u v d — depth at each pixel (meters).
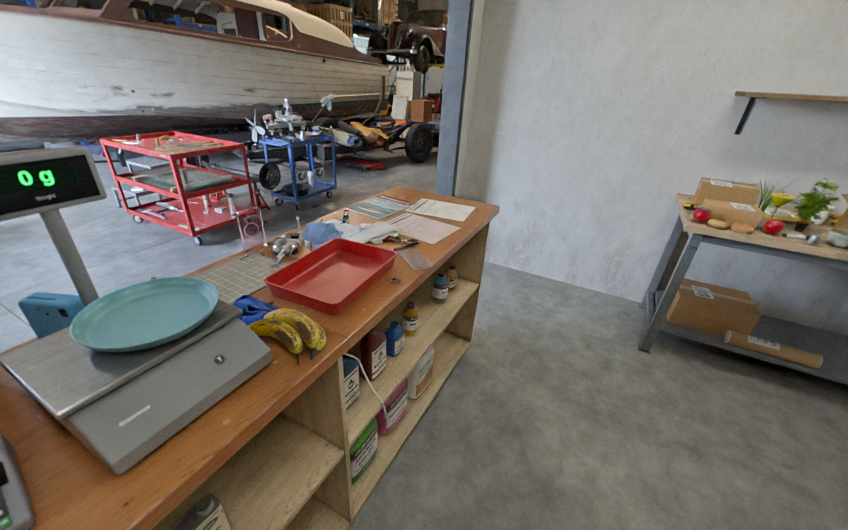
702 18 2.035
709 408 1.928
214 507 0.819
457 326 2.181
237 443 0.627
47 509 0.507
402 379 1.345
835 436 1.802
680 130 2.283
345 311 0.950
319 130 5.597
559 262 3.018
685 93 2.200
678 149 2.326
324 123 6.985
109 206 4.240
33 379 0.577
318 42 6.641
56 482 0.540
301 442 1.099
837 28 1.818
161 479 0.550
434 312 1.724
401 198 1.820
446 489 1.499
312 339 0.776
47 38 3.814
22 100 4.074
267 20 8.838
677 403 1.950
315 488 0.988
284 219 4.089
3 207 0.584
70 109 4.326
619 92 2.356
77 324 0.666
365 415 1.194
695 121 2.230
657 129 2.337
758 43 1.970
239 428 0.632
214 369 0.675
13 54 3.797
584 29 2.313
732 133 2.169
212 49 4.968
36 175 0.607
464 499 1.466
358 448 1.317
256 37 6.495
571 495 1.497
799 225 1.833
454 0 2.381
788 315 2.397
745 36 1.983
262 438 1.106
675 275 2.051
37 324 0.751
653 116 2.320
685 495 1.515
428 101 7.063
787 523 1.432
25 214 0.609
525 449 1.674
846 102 1.902
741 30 1.981
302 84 6.451
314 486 0.985
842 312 2.256
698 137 2.253
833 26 1.822
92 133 4.895
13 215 0.596
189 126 5.761
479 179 3.066
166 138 3.707
